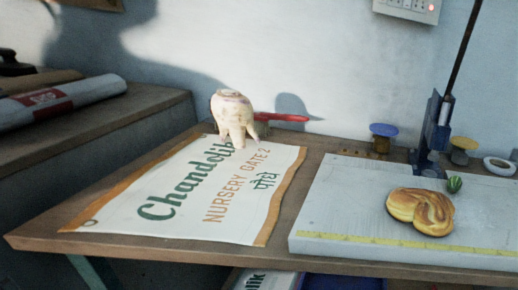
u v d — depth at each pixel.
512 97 0.957
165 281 0.848
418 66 0.883
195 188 0.602
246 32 0.804
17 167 0.460
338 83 0.898
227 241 0.497
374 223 0.563
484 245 0.570
